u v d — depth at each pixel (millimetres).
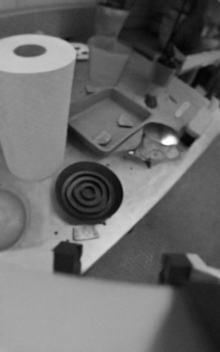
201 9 584
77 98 567
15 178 393
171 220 1438
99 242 357
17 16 582
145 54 868
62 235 351
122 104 570
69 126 461
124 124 523
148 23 1120
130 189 431
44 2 623
